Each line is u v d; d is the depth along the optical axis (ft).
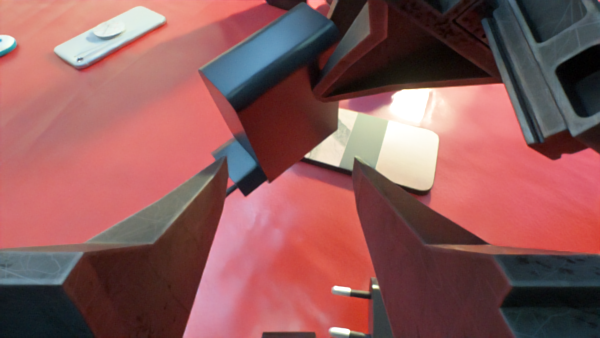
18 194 0.887
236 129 0.486
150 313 0.241
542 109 0.176
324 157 0.905
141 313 0.229
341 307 0.684
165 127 1.032
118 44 1.302
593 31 0.165
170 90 1.146
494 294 0.169
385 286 0.321
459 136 0.973
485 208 0.820
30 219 0.837
